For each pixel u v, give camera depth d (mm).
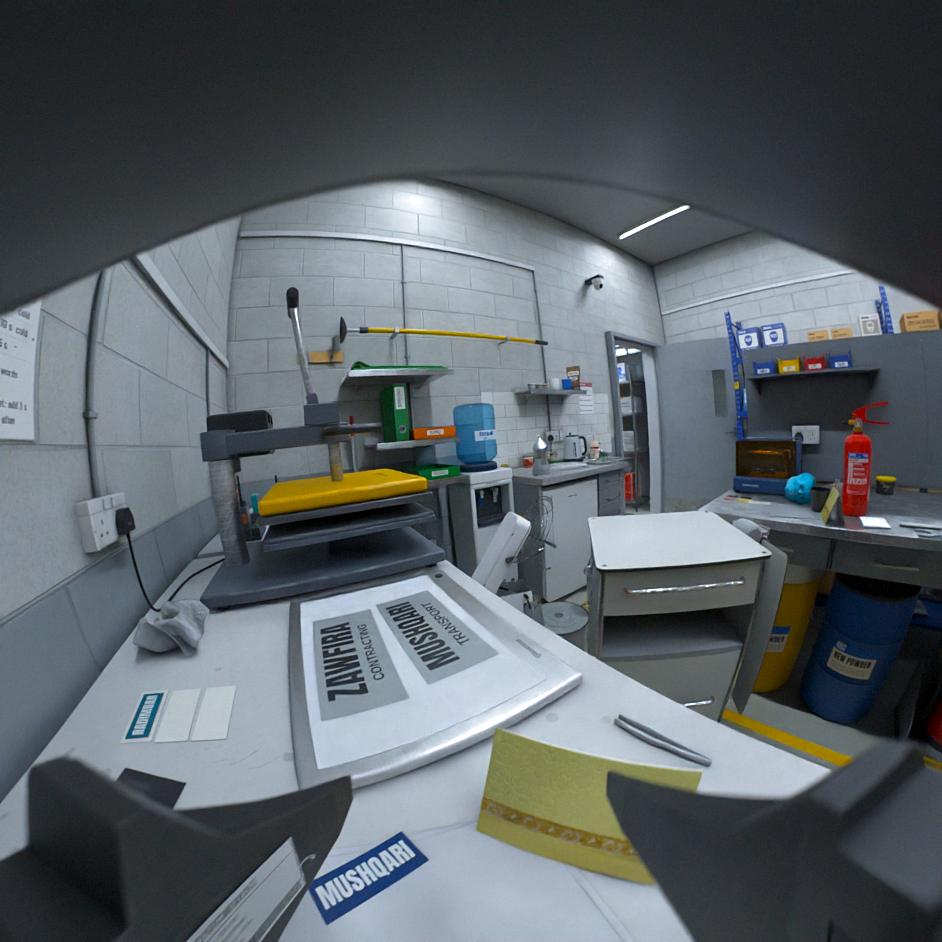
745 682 662
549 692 294
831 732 501
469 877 109
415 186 1989
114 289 363
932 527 355
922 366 526
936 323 809
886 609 469
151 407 614
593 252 3002
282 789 170
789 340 2353
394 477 761
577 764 145
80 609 237
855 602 585
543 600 1861
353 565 657
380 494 666
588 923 65
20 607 125
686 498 3433
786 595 834
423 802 181
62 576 216
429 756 221
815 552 703
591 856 108
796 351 1085
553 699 293
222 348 1395
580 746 231
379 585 597
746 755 156
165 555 609
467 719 265
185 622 354
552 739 246
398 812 169
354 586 637
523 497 2058
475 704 286
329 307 1785
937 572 313
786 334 2187
